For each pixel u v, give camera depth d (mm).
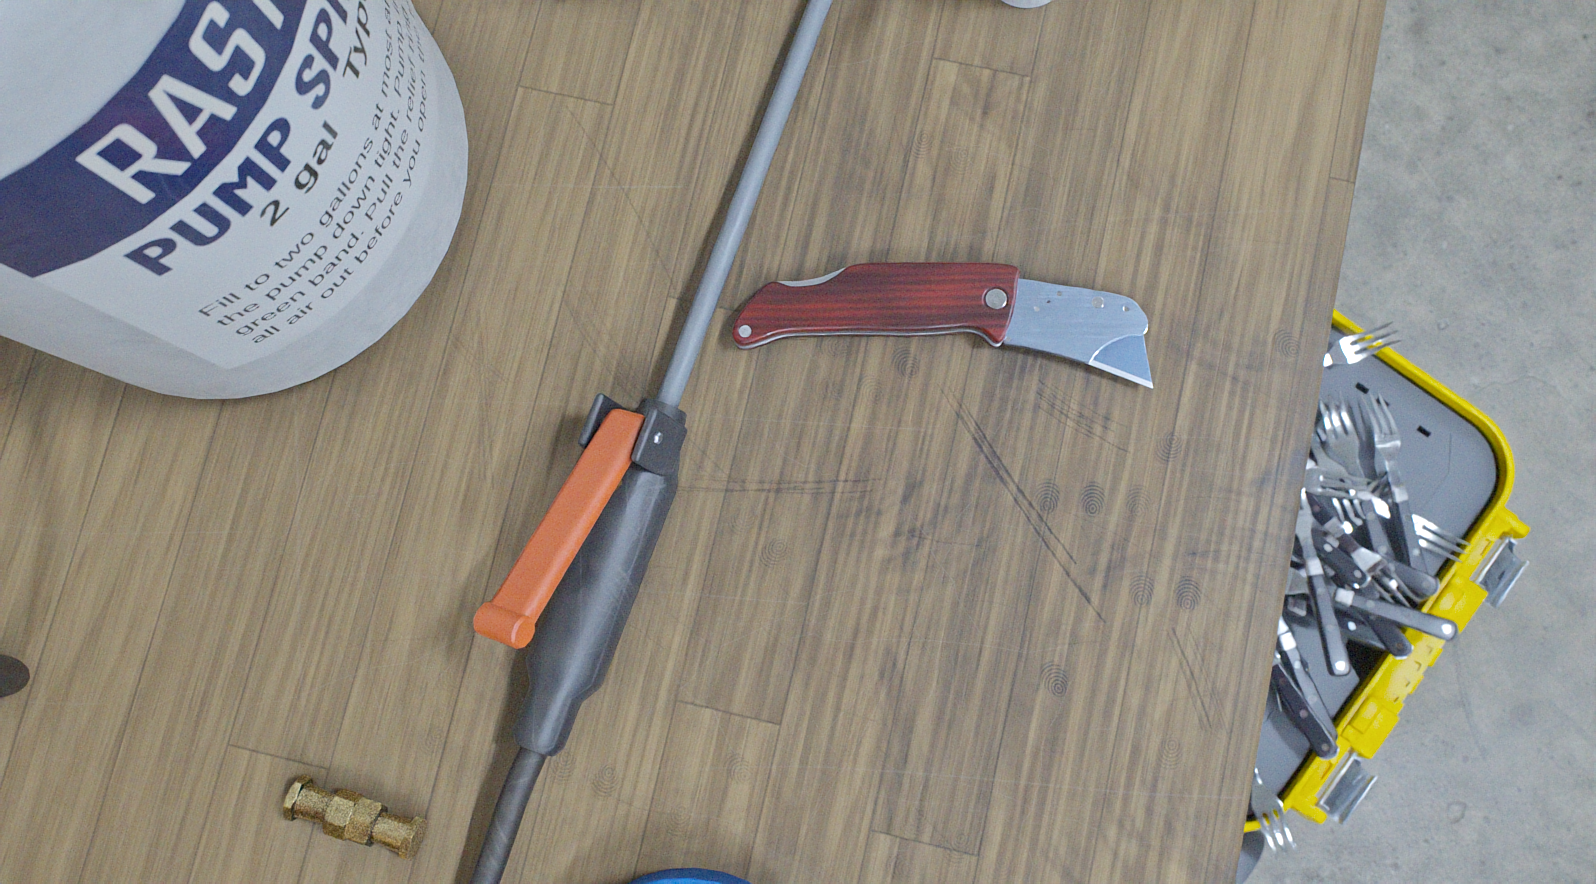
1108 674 509
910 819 504
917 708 510
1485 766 1375
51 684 526
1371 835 1369
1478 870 1359
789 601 519
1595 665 1387
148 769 519
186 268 396
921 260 539
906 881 500
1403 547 1261
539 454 533
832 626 517
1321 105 543
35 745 522
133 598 530
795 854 503
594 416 499
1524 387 1437
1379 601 1226
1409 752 1380
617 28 561
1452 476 1290
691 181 549
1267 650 508
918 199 543
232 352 467
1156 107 545
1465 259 1462
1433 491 1290
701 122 553
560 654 487
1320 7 549
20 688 478
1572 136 1480
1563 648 1391
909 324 522
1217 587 513
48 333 419
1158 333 530
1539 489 1418
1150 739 505
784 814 506
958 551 519
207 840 514
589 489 481
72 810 518
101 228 355
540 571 466
